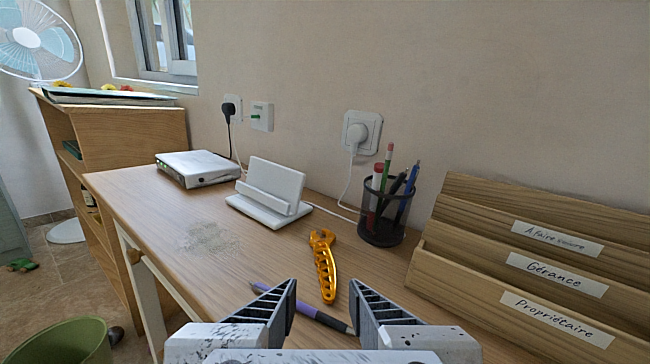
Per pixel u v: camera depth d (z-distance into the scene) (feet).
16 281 3.791
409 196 1.081
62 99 2.086
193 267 0.941
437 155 1.271
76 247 4.663
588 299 0.726
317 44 1.542
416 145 1.324
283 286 0.444
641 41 0.795
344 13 1.383
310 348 0.685
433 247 0.974
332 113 1.606
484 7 1.010
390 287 0.946
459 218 1.011
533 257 0.781
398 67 1.279
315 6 1.483
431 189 1.335
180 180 1.610
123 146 2.402
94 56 4.511
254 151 2.236
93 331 2.559
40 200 5.100
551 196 0.918
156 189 1.578
